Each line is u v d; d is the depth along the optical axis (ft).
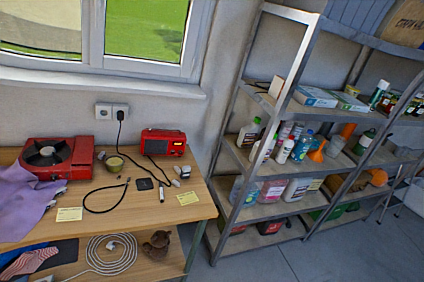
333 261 6.750
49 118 3.771
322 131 6.603
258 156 3.928
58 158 3.446
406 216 9.542
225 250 5.856
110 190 3.569
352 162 5.675
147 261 4.819
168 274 4.700
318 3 3.083
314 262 6.589
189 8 3.702
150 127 4.592
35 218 2.837
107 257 4.649
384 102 5.652
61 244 4.584
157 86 3.933
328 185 6.853
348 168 5.399
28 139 3.657
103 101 3.963
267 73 4.847
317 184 6.245
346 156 5.870
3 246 2.565
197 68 4.330
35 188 3.174
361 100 5.671
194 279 5.419
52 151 3.455
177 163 4.499
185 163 4.558
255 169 4.091
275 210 5.564
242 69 4.401
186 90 4.112
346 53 5.309
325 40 4.880
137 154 4.436
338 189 6.120
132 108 4.228
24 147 3.489
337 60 5.336
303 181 5.570
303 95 4.018
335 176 6.636
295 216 7.478
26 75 3.137
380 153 6.620
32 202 2.991
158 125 4.630
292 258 6.556
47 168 3.274
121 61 3.704
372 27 3.485
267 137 3.707
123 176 3.879
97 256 4.582
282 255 6.570
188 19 3.760
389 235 8.281
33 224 2.778
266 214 5.382
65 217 2.972
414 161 6.927
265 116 5.554
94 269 4.369
